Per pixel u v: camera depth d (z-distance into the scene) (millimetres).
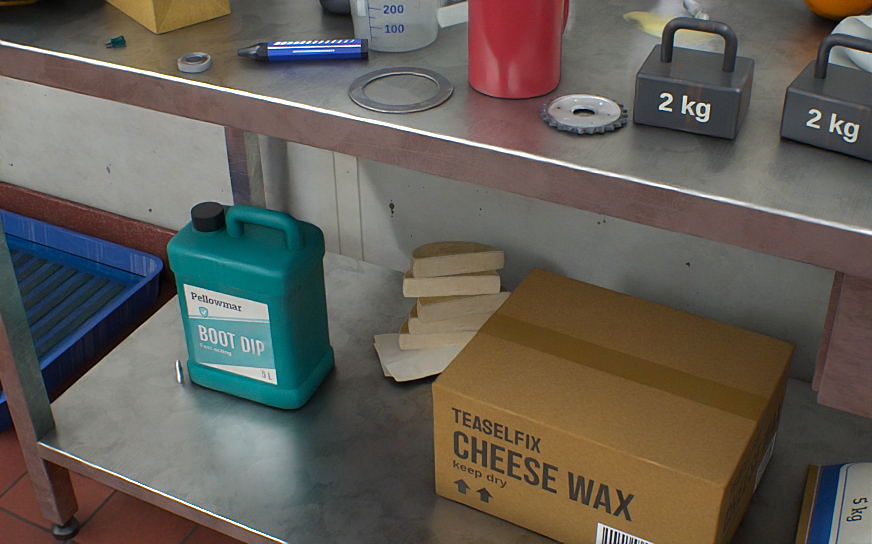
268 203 1991
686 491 1235
